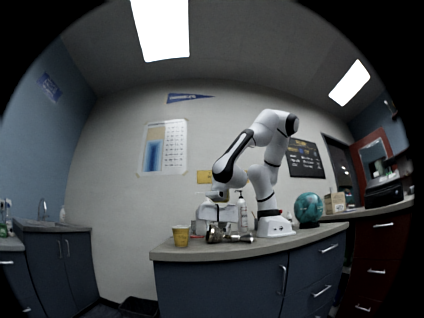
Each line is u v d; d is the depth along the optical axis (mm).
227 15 407
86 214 1000
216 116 1234
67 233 649
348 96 814
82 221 983
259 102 1317
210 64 1166
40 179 623
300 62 789
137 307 756
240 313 376
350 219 716
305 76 987
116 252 948
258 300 389
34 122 364
